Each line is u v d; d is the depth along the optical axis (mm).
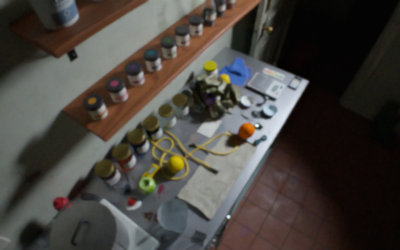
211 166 1094
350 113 2448
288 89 1378
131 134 1054
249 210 1882
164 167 1094
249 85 1363
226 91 1185
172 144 1154
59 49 441
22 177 738
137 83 801
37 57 604
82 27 477
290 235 1775
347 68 2853
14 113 620
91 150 979
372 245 1715
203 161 1105
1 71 538
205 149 1138
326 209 1884
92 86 811
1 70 537
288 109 1294
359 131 2320
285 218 1847
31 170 759
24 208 800
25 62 582
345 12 3387
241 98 1303
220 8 1018
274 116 1266
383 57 1907
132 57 897
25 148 702
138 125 1187
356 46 3123
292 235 1775
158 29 968
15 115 625
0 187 678
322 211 1876
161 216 969
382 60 1944
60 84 709
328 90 2630
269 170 2078
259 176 2046
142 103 769
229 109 1290
